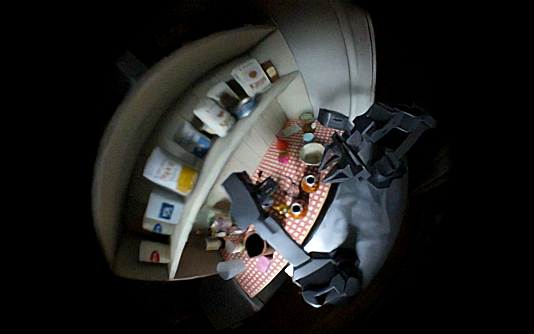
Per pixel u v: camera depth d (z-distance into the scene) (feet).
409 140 0.378
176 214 0.761
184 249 1.118
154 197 0.566
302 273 0.390
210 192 1.608
